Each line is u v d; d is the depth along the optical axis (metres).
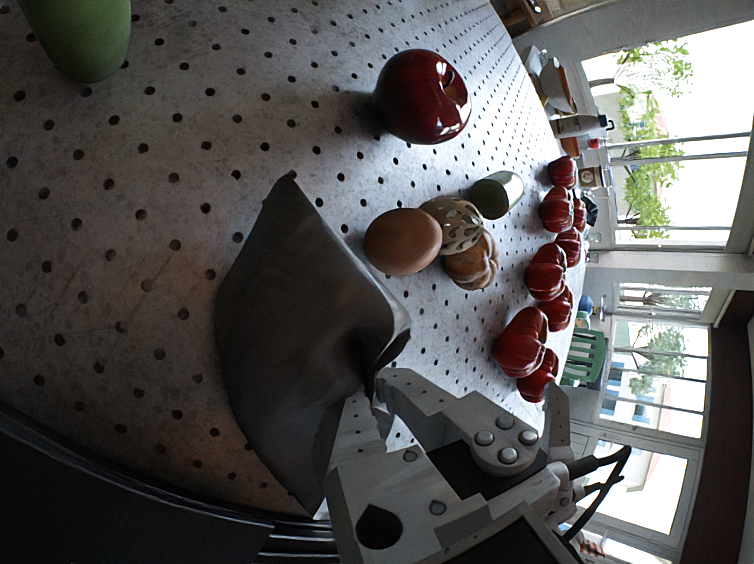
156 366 0.117
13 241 0.065
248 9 0.123
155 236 0.115
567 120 0.666
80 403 0.092
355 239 0.196
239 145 0.139
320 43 0.162
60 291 0.083
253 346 0.108
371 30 0.191
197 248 0.130
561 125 0.683
